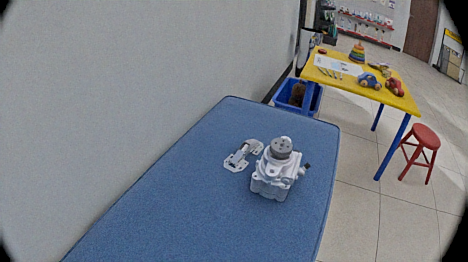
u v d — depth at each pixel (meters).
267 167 0.388
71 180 0.355
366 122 1.453
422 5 3.027
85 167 0.384
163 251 0.344
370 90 0.826
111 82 0.396
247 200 0.438
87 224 0.408
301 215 0.407
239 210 0.419
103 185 0.441
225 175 0.489
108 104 0.405
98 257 0.313
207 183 0.466
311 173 0.494
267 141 0.592
